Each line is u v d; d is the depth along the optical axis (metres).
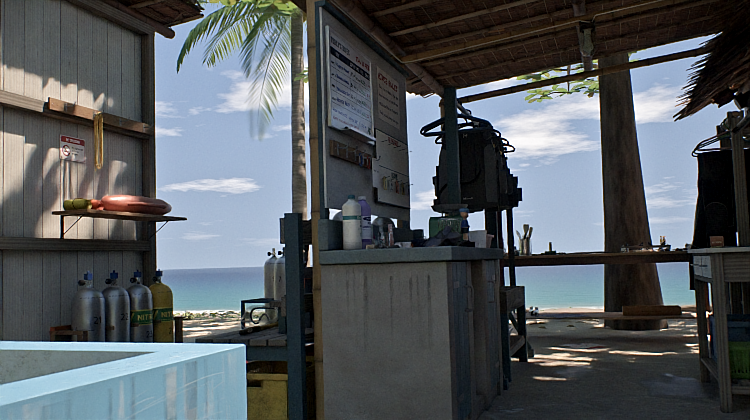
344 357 2.939
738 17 3.649
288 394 3.055
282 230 3.110
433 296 2.823
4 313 3.723
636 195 7.347
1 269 3.720
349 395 2.921
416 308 2.844
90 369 0.709
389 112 3.934
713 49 4.409
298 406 3.036
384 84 3.873
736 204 4.151
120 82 4.711
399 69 4.113
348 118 3.275
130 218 4.456
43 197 4.021
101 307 3.977
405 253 2.852
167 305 4.566
